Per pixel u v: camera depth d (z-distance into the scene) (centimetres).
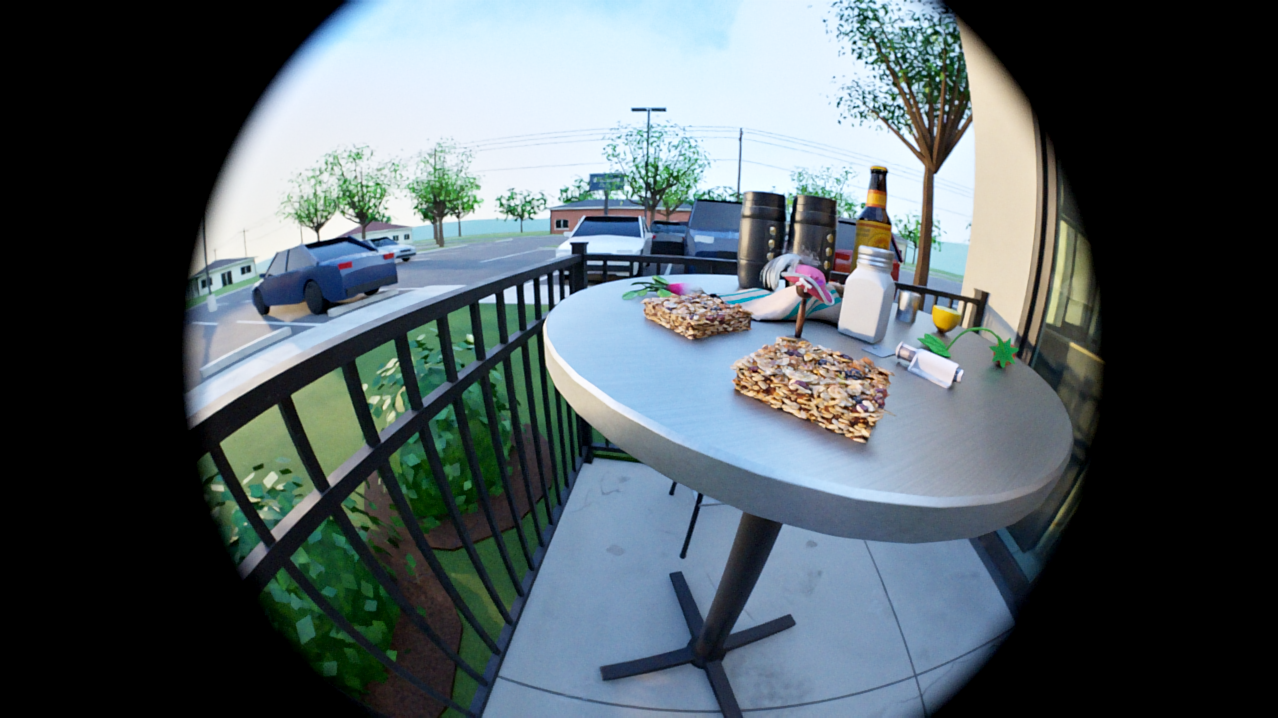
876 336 29.5
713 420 16.8
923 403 18.1
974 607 66.2
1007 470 10.7
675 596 98.8
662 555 115.9
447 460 117.0
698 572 108.3
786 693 61.6
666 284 46.7
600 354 24.8
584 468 162.9
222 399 15.1
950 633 61.4
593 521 130.9
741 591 56.6
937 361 21.5
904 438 14.6
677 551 117.7
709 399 18.8
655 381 20.8
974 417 15.9
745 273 53.5
